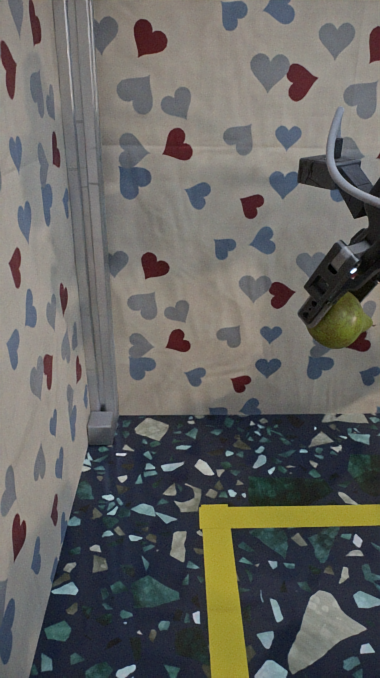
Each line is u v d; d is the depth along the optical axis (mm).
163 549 581
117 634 486
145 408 819
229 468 710
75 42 555
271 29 581
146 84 604
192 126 628
